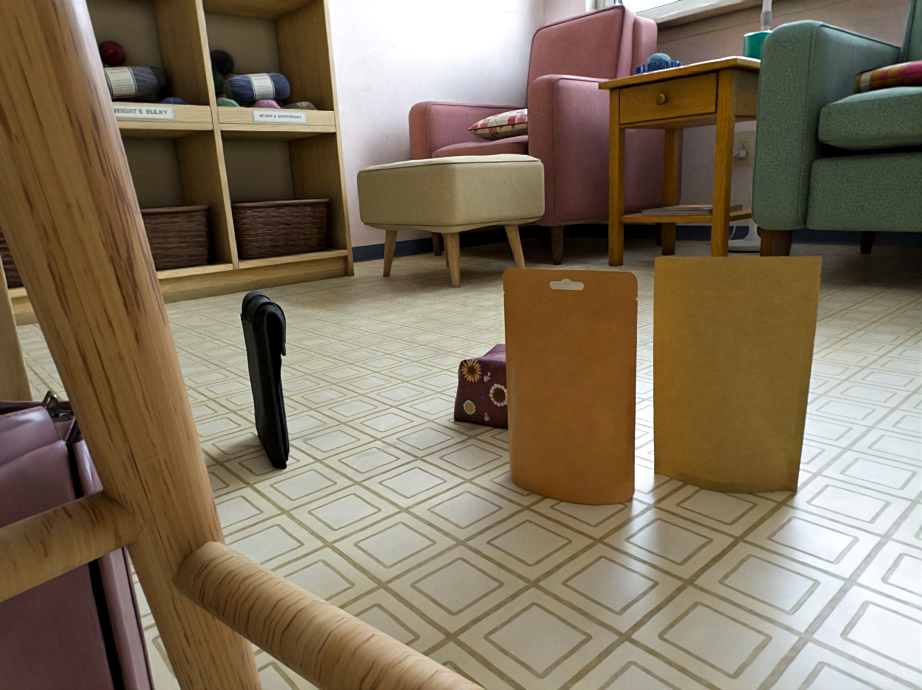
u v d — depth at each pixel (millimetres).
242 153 2156
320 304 1628
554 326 564
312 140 2129
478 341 1161
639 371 934
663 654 383
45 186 152
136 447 190
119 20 1863
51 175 152
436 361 1044
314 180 2171
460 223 1687
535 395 568
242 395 920
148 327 182
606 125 2114
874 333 1075
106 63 1816
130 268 173
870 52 1592
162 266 1769
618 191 1973
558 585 452
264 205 1918
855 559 465
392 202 1849
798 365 538
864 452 636
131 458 192
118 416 184
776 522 518
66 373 179
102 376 178
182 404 201
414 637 408
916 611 409
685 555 480
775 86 1461
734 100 1680
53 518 189
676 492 575
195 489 211
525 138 2129
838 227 1442
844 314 1221
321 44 1975
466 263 2312
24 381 627
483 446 697
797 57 1417
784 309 531
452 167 1642
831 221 1447
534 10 2969
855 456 628
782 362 541
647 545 495
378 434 747
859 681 356
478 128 2350
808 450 646
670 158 2155
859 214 1403
